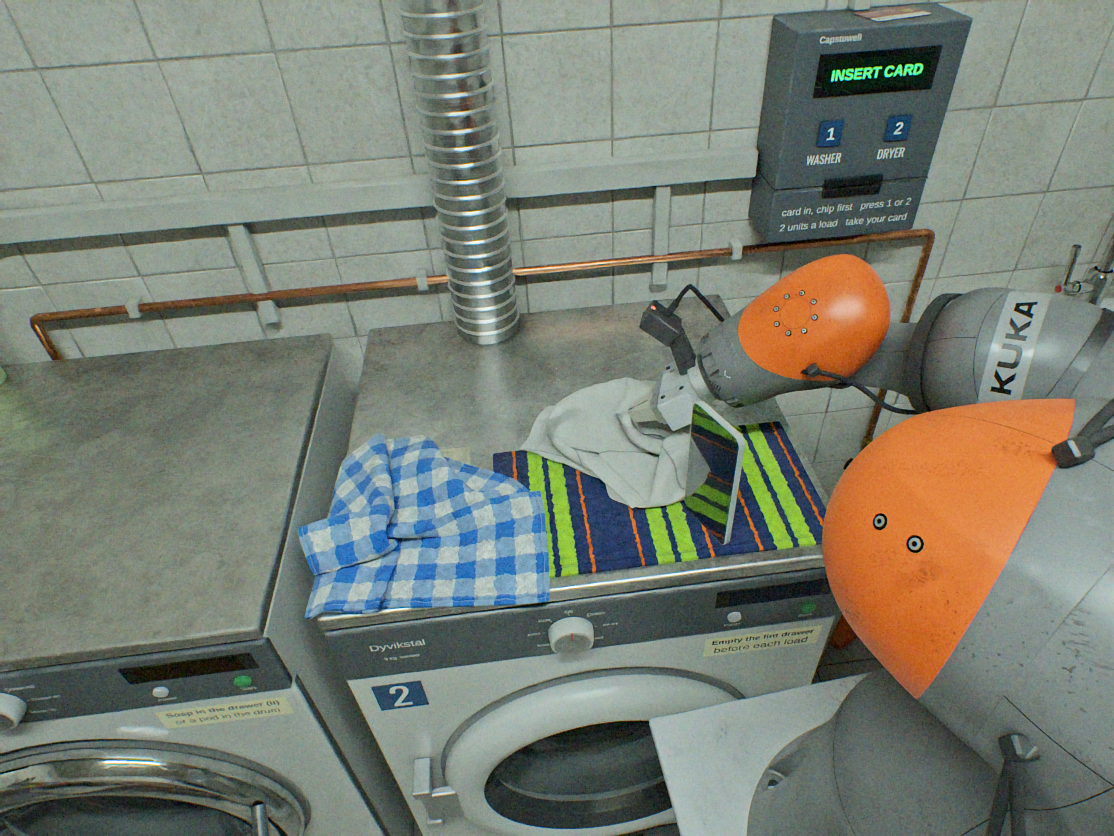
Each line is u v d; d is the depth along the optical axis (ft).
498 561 2.596
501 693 2.956
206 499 2.942
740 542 2.644
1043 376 2.025
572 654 2.676
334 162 3.474
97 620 2.513
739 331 2.558
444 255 3.533
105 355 3.779
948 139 3.778
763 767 2.130
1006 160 3.898
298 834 3.361
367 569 2.584
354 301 3.971
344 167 3.489
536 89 3.363
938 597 1.043
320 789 3.321
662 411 2.696
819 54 3.085
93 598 2.586
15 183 3.352
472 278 3.443
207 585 2.609
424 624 2.555
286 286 3.862
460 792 3.182
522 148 3.537
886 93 3.231
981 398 2.143
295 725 2.921
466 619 2.566
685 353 2.700
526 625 2.634
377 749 3.856
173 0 2.962
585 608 2.610
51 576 2.670
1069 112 3.762
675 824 4.166
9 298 3.716
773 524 2.703
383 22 3.108
